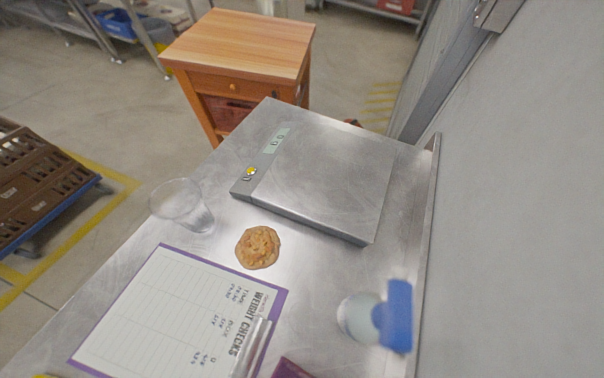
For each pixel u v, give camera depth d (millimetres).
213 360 362
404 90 2086
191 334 379
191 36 965
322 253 484
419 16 3565
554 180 220
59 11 2318
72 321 377
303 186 502
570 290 170
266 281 439
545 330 176
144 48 2503
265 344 378
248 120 699
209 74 914
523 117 304
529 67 335
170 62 867
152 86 2139
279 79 868
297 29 1108
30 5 2331
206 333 381
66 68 2167
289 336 394
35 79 2034
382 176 541
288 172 520
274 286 435
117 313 385
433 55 1039
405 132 906
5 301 1094
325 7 3760
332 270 465
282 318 408
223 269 443
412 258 446
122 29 1996
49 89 1977
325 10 3683
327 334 401
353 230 452
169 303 401
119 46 2477
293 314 414
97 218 1368
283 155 548
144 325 379
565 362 156
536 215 224
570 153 214
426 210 478
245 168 593
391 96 2438
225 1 3490
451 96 681
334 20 3482
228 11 1150
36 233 1287
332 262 475
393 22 3674
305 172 525
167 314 391
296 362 375
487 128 389
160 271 429
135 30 1906
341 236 485
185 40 941
